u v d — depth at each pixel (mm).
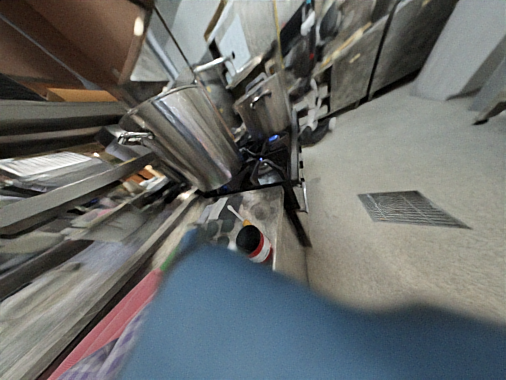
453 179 960
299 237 702
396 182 1067
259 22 2084
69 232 1618
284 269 387
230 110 2832
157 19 2463
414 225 851
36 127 561
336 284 792
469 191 894
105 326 330
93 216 1777
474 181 921
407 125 1461
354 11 2121
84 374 224
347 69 1983
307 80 1648
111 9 1201
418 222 864
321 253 923
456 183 940
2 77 460
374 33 1793
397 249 800
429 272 721
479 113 1243
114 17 1224
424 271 726
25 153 670
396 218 912
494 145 1033
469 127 1185
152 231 512
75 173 485
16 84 469
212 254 62
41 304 640
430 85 1601
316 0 2118
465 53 1380
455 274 703
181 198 658
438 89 1533
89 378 220
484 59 1281
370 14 2122
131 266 429
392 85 2235
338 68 1988
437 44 1573
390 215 932
